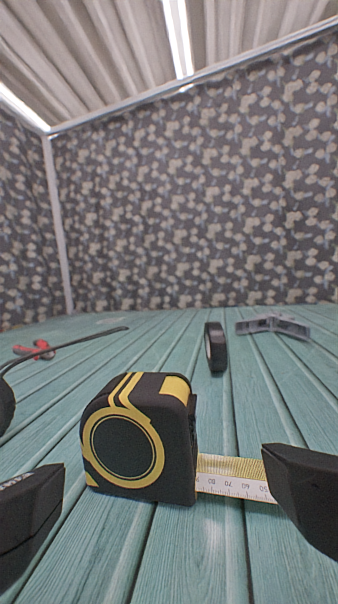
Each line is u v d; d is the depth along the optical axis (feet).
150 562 0.311
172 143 2.541
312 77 2.054
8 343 1.703
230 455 0.477
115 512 0.381
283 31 7.294
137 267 2.865
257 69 2.172
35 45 7.126
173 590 0.281
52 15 6.434
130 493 0.395
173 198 2.611
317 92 2.049
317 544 0.192
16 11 6.284
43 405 0.750
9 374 1.060
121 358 1.142
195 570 0.298
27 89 8.681
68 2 6.176
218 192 2.466
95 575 0.302
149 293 2.896
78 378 0.942
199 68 8.415
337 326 1.385
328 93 2.019
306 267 2.318
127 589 0.286
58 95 9.055
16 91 8.730
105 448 0.396
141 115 2.564
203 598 0.272
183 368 0.950
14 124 2.570
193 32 7.178
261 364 0.922
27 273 2.674
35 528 0.205
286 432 0.530
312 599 0.265
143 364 1.034
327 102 2.030
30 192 2.744
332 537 0.186
